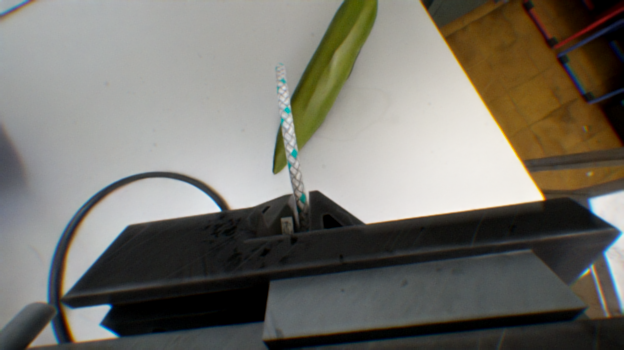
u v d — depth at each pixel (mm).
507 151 202
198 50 207
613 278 232
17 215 198
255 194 200
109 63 206
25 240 197
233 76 206
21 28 208
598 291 249
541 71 1092
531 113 1080
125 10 209
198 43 207
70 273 196
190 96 205
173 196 200
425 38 208
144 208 199
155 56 207
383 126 203
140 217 198
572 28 1104
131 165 201
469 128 203
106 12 209
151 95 205
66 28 208
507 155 202
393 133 203
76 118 203
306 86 171
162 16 209
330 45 169
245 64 206
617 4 967
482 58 1095
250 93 205
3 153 201
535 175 1064
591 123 1078
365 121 204
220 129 203
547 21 1106
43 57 206
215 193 200
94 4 209
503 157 202
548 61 1095
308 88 171
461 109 204
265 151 202
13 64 206
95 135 202
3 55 206
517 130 1075
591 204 235
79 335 193
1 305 194
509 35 1102
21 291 195
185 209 199
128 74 206
